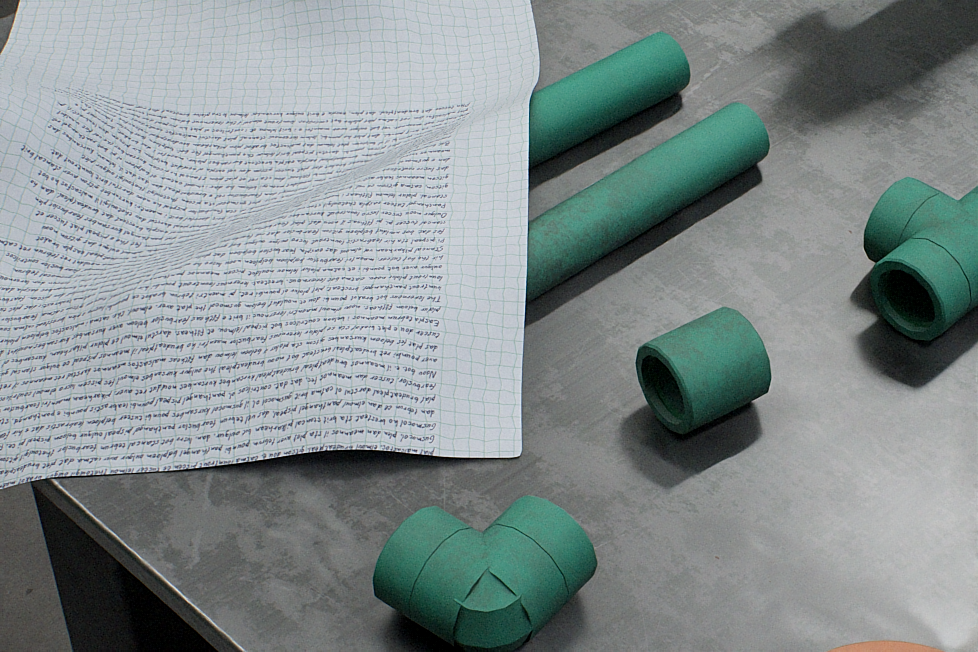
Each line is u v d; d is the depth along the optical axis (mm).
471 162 935
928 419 877
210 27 1032
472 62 1023
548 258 907
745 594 815
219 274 885
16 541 1996
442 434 858
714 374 851
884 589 818
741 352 856
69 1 1046
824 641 801
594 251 921
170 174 960
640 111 998
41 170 924
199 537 828
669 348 850
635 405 879
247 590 811
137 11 1041
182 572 816
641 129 996
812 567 824
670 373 876
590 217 919
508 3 1047
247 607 806
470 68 1020
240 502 840
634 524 836
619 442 865
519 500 800
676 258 938
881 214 914
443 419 861
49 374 870
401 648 795
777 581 819
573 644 797
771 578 820
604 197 926
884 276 903
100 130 952
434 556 778
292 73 1014
